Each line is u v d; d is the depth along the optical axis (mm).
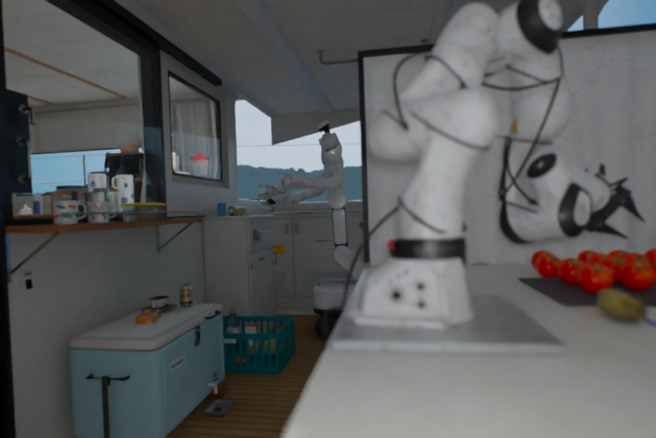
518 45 816
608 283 895
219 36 2550
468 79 741
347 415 421
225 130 3440
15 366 1491
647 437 364
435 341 594
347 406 441
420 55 1487
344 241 3163
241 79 3382
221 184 3389
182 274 2656
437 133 661
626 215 1382
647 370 507
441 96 671
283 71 3225
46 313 1628
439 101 665
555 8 775
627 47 1374
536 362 544
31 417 1548
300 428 399
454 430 386
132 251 2164
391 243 746
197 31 2470
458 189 695
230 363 2581
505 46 830
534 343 571
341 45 2755
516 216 913
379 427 396
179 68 2759
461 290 700
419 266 695
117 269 2045
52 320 1655
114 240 2030
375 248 1527
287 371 2450
